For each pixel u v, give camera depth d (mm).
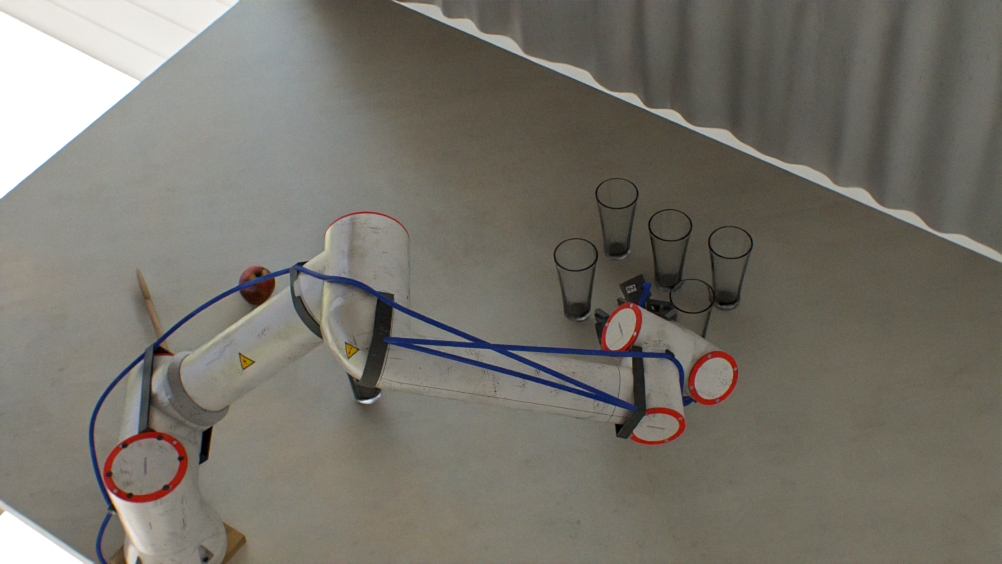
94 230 2823
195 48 3131
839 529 2356
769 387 2531
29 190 2895
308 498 2435
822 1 2563
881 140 2684
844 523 2362
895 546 2333
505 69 3049
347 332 2024
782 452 2449
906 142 2650
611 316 2224
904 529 2351
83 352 2642
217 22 3180
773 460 2441
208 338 2650
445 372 2038
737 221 2766
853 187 2805
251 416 2541
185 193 2872
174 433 2257
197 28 3926
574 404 2088
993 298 2628
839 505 2383
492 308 2664
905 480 2406
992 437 2450
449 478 2447
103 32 4227
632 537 2364
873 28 2540
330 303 2054
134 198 2870
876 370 2543
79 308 2706
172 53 4081
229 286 2722
